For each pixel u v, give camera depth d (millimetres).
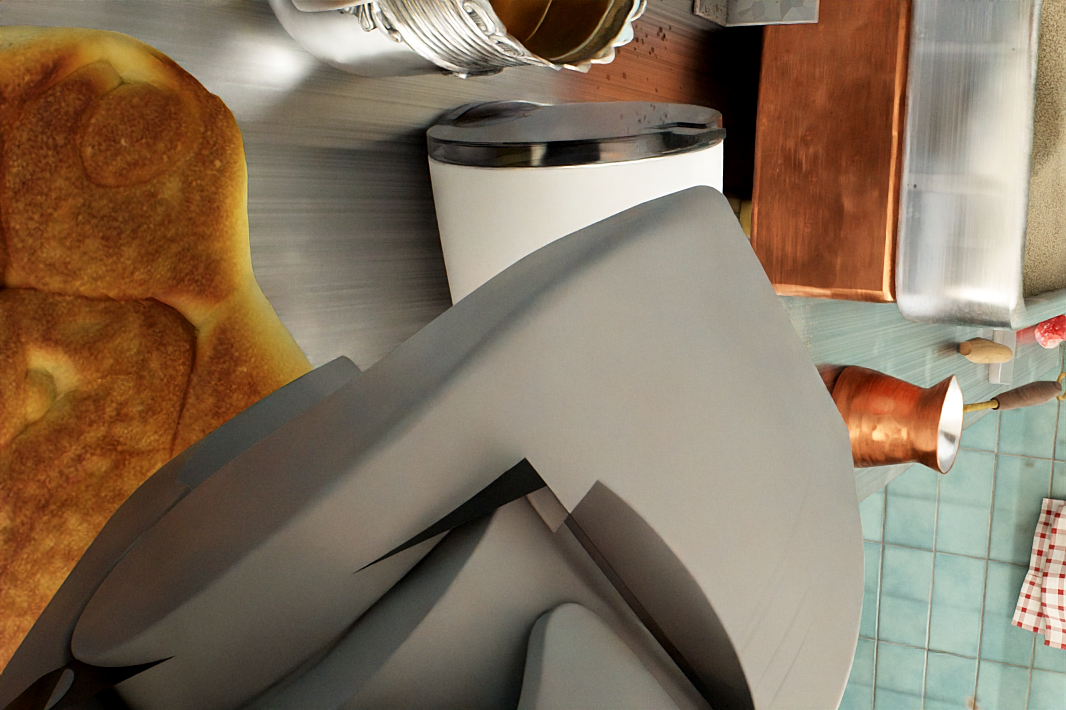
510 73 302
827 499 158
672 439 121
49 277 131
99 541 107
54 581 134
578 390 107
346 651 81
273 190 221
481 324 103
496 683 86
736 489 132
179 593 76
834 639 148
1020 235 402
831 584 151
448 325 110
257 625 77
